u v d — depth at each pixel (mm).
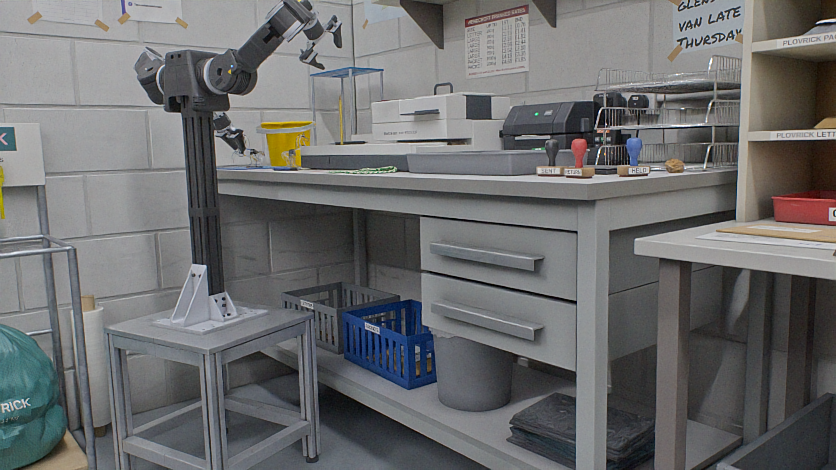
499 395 1863
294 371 2860
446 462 2018
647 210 1225
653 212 1239
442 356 1869
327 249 2907
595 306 1144
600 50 1927
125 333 1836
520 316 1310
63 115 2205
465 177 1378
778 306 1611
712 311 1530
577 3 1972
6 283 2143
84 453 2040
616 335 1289
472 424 1768
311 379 2000
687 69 1728
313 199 1867
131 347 1832
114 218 2336
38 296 2206
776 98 1356
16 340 1929
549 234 1231
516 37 2167
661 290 1140
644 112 1792
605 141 1563
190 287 1902
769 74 1327
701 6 1680
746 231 1138
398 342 2042
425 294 1539
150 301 2440
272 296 2756
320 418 2368
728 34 1635
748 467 1193
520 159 1390
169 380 2515
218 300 1913
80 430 2317
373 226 2925
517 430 1641
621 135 1675
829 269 904
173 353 1736
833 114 1460
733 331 1705
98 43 2253
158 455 1829
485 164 1429
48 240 2172
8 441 1879
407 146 1694
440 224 1471
